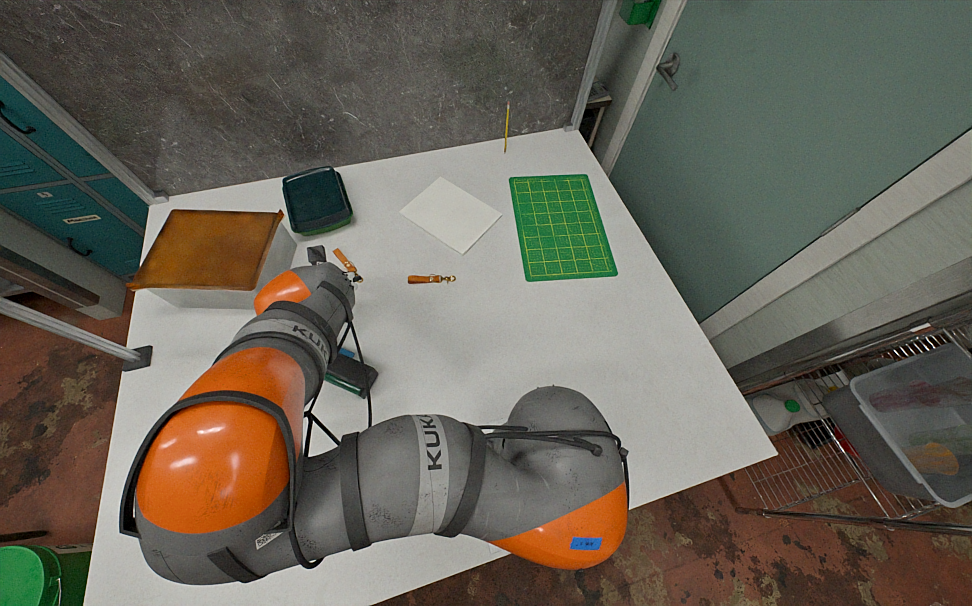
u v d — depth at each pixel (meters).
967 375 1.045
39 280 1.463
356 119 1.182
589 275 1.130
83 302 1.633
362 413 0.917
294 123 1.136
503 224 1.217
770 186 0.972
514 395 0.950
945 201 0.663
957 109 0.625
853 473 1.556
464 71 1.148
